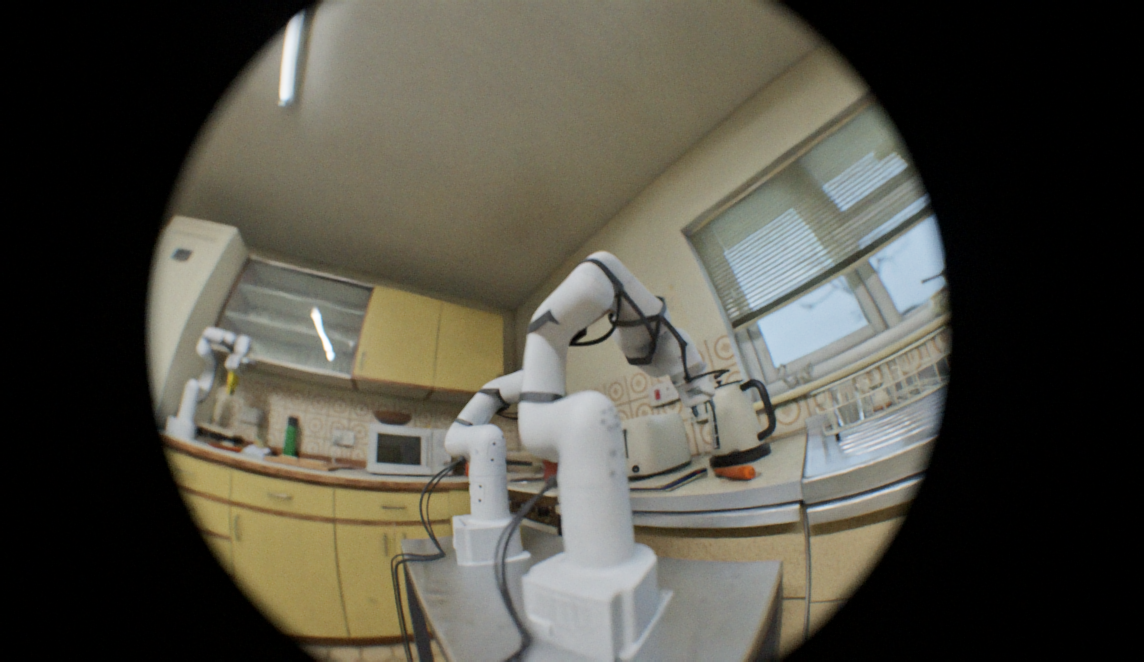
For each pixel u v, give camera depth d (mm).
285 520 549
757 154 787
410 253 1696
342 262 1625
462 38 604
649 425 699
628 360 511
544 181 1331
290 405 1098
